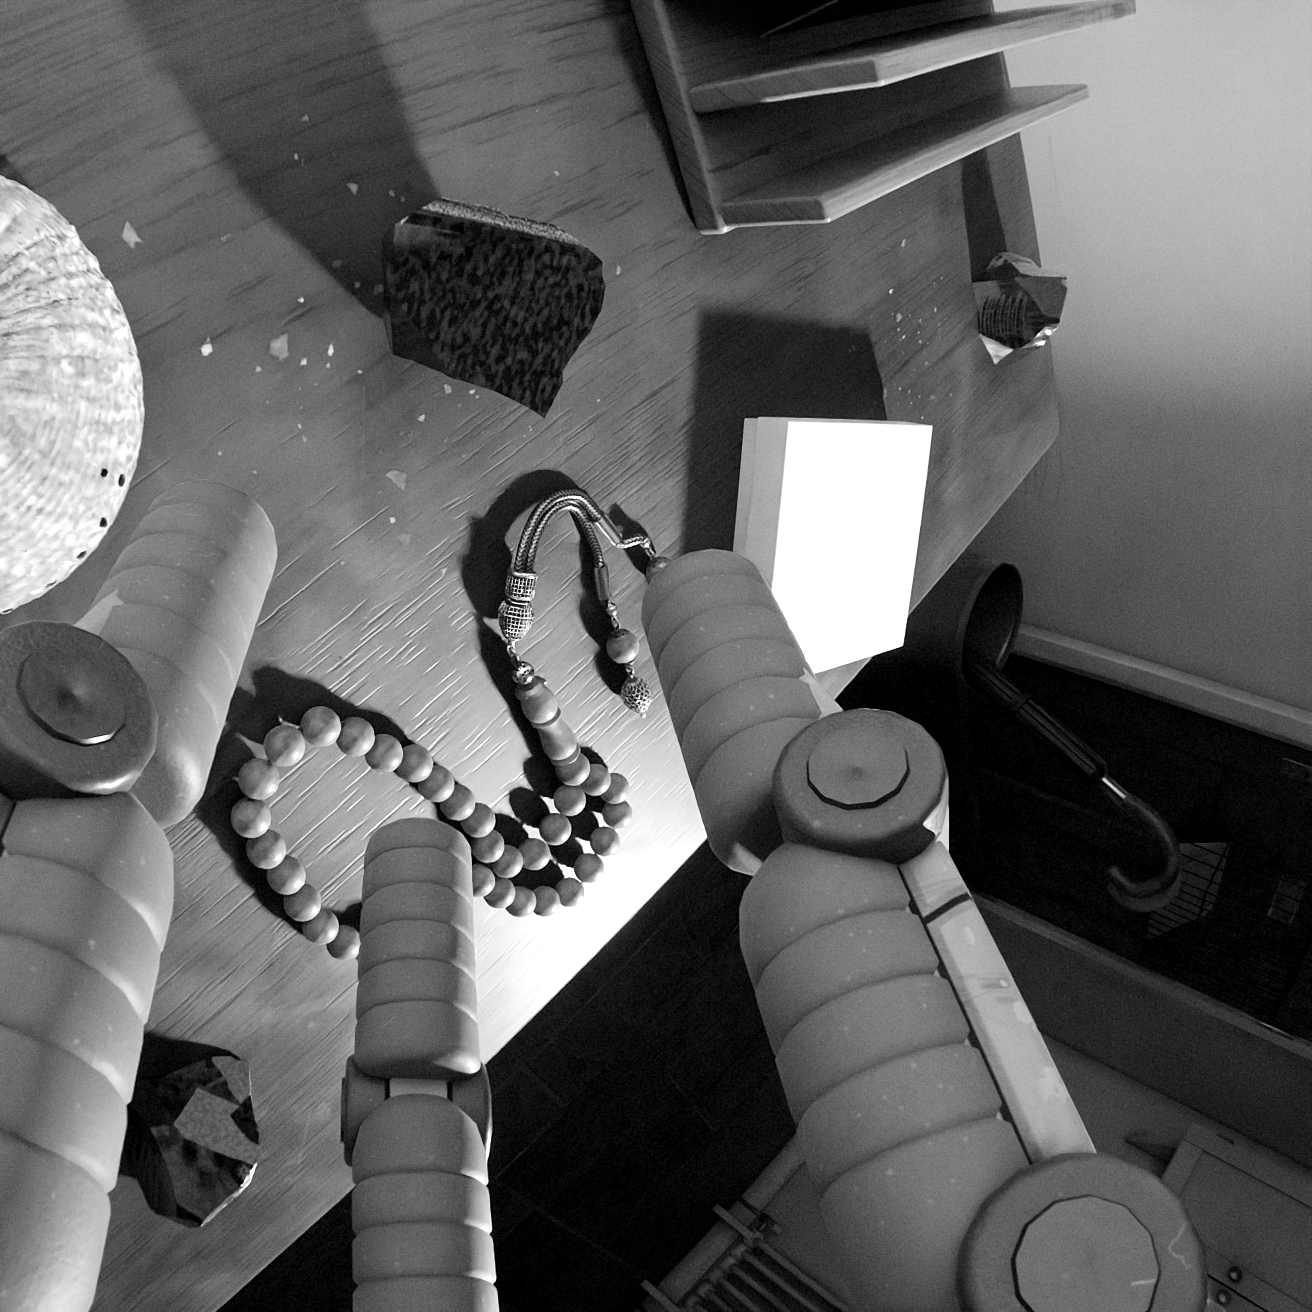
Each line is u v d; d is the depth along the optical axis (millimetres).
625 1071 1732
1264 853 1355
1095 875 1778
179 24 145
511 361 182
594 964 1569
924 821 68
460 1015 104
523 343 183
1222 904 1512
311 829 219
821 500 293
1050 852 1852
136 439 156
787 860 70
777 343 288
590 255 188
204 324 170
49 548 145
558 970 296
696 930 1754
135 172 150
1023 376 414
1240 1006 1639
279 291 179
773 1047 65
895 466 318
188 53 148
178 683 67
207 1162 184
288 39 161
